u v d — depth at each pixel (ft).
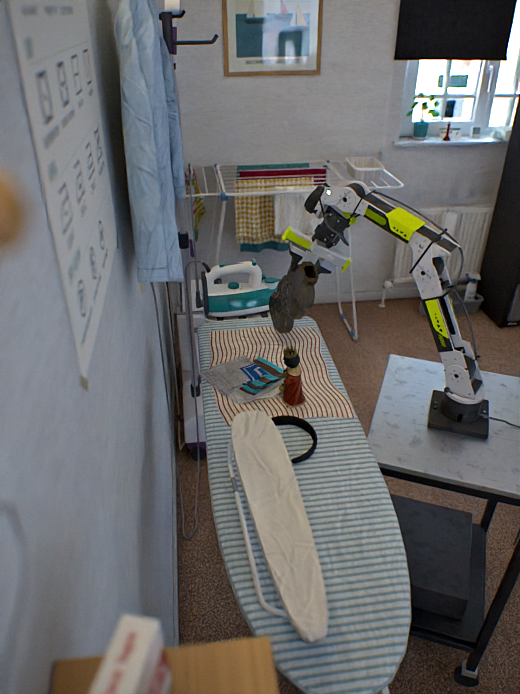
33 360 1.550
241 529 3.340
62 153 2.077
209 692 1.411
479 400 4.268
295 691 5.212
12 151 1.481
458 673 5.146
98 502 2.310
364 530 3.329
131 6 2.933
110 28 3.924
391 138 10.132
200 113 9.461
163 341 7.757
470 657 4.983
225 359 4.883
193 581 6.232
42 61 1.843
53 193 1.896
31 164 1.663
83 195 2.456
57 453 1.728
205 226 10.585
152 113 3.103
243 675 1.448
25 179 1.590
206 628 5.757
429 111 9.993
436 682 5.263
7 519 1.246
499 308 10.848
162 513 5.398
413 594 5.079
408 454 4.151
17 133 1.536
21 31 1.603
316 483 3.654
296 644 2.735
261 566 3.120
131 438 3.539
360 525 3.361
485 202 11.081
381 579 3.044
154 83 3.278
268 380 4.515
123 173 4.190
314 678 2.592
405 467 4.037
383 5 8.904
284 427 4.127
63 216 2.030
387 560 3.148
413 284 11.911
